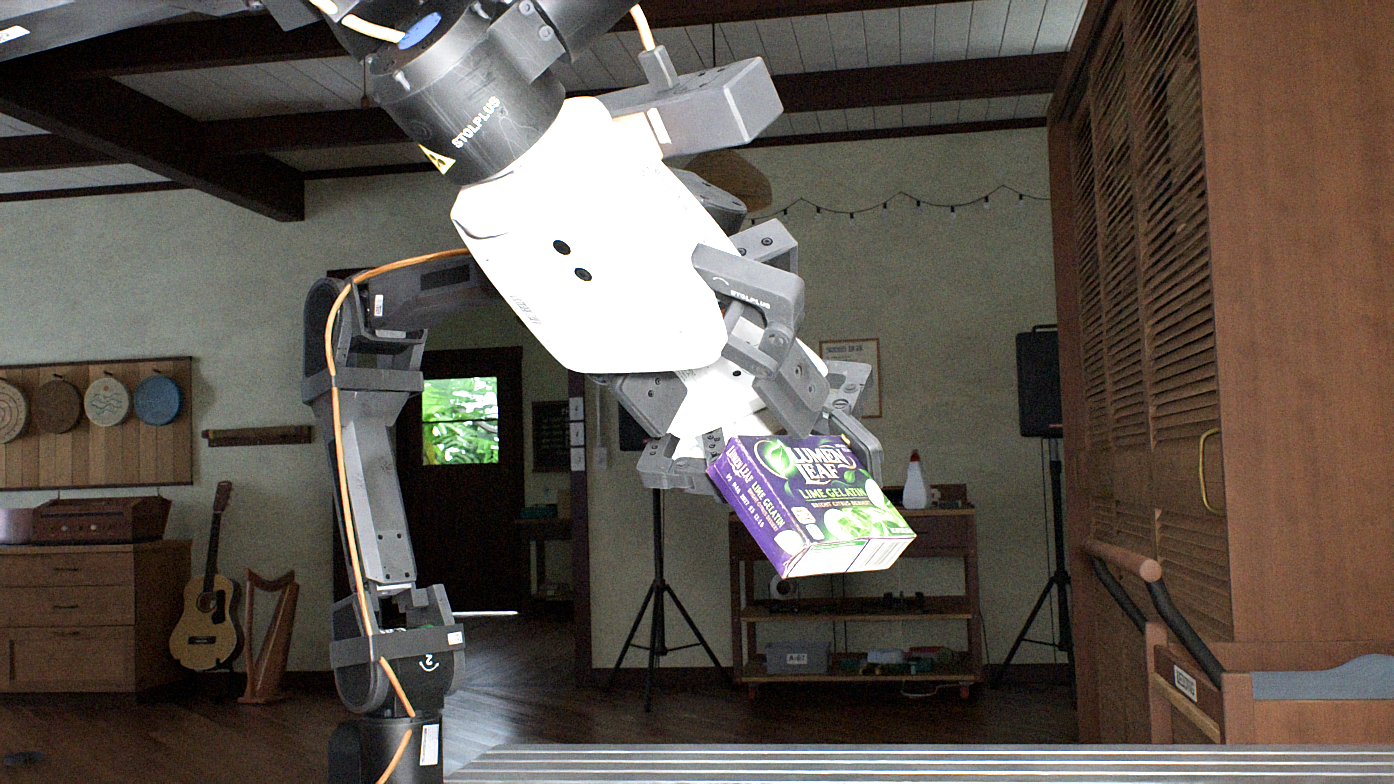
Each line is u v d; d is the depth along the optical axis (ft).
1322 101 7.412
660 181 1.700
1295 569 7.283
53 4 1.561
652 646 19.794
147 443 23.322
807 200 21.770
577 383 22.148
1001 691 20.013
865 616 19.143
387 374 3.533
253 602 22.883
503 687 22.024
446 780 4.277
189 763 16.672
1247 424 7.370
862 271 21.553
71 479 23.513
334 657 3.373
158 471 23.255
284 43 15.425
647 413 2.082
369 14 1.621
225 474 23.113
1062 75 13.771
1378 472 7.246
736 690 20.827
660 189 1.697
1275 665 6.946
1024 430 19.397
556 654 25.994
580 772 4.319
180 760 16.879
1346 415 7.290
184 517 23.187
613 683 21.740
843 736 17.007
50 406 23.459
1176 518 9.167
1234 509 7.353
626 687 21.592
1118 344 12.037
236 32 15.532
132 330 23.568
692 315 1.729
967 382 21.175
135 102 18.175
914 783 4.030
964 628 20.945
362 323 3.412
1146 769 4.098
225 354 23.253
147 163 18.769
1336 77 7.408
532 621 32.297
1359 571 7.230
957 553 18.997
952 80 18.087
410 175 22.907
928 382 21.273
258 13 15.463
